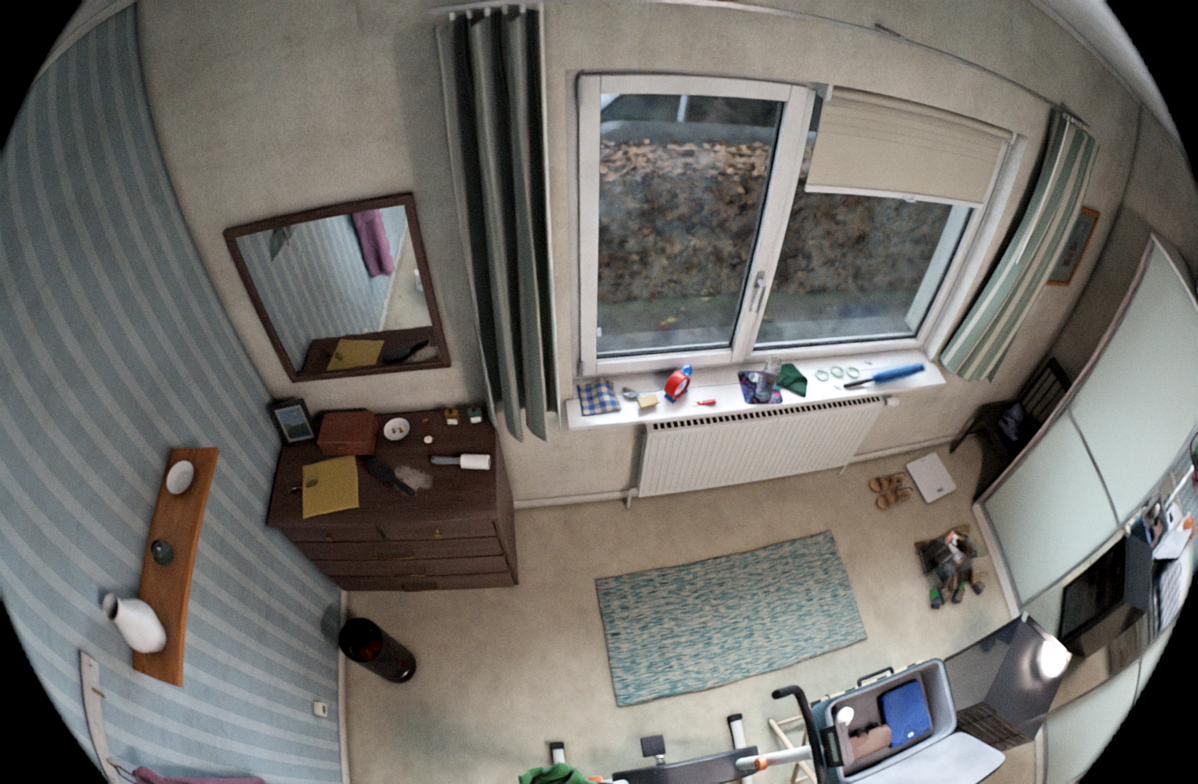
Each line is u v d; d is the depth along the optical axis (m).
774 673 2.161
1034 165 1.472
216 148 1.156
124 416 0.978
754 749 1.595
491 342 1.854
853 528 2.665
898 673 1.544
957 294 2.068
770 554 2.582
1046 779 1.158
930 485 2.791
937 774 1.099
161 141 1.066
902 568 2.474
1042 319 2.223
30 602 0.395
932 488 2.776
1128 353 1.400
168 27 0.803
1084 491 1.717
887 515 2.704
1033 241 1.562
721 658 2.226
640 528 2.712
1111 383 1.539
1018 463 2.284
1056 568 1.857
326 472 1.885
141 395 1.068
